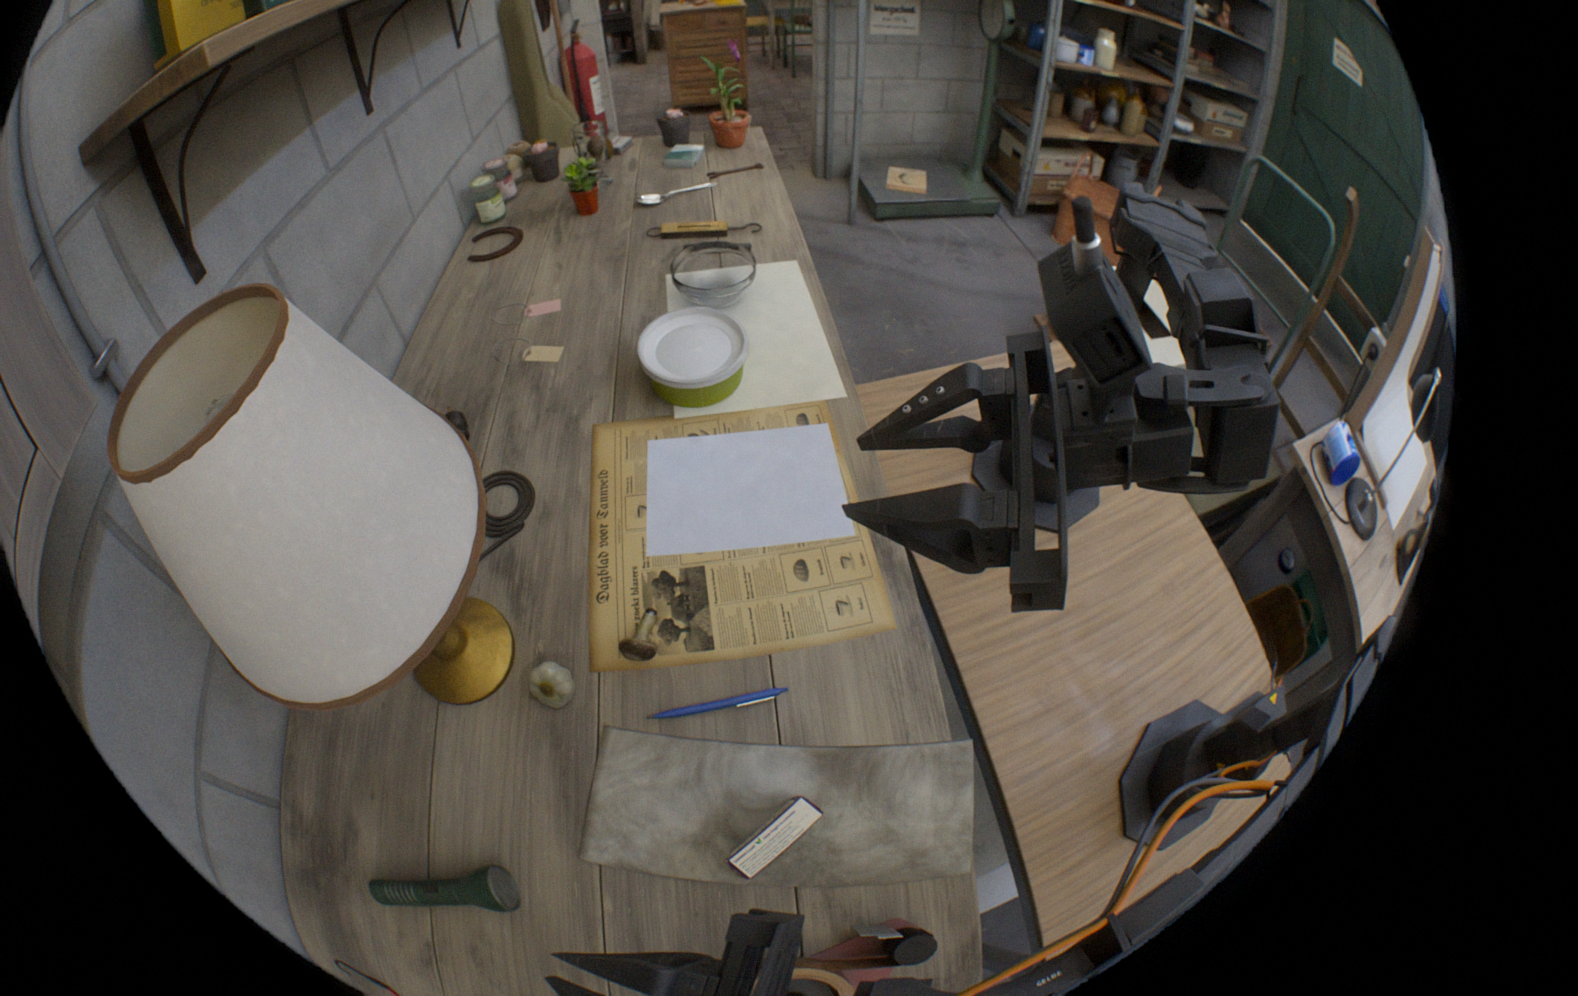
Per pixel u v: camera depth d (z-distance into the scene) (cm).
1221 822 22.5
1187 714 38.6
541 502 65.8
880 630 51.0
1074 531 63.1
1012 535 20.6
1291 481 66.8
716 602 55.1
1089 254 16.0
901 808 36.4
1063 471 19.7
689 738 44.1
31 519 8.3
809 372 79.4
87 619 17.2
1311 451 62.4
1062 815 35.7
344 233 73.1
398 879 29.0
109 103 24.8
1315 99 163.6
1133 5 195.5
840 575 56.2
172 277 38.2
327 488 24.1
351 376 29.0
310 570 22.6
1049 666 50.3
